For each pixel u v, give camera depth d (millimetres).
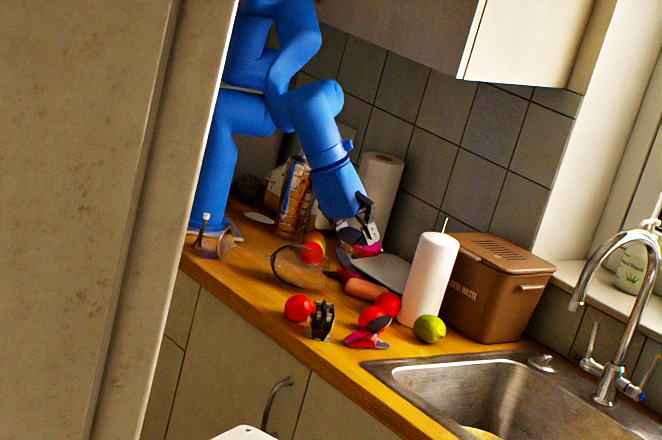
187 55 946
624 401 2497
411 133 2990
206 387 2759
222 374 2706
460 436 2188
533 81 2559
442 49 2475
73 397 1036
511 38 2474
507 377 2580
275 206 3141
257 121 2844
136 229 1004
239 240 2921
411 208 3003
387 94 3051
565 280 2636
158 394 2921
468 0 2412
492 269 2557
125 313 1029
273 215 3164
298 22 2493
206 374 2756
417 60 2533
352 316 2626
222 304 2694
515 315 2625
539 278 2602
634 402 2503
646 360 2483
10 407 1008
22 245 946
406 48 2557
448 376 2500
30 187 927
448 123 2890
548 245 2735
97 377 1056
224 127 2842
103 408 1065
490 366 2555
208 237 2907
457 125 2867
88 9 886
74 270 980
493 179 2787
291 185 2942
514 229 2744
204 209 2918
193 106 967
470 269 2611
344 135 3174
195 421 2801
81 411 1048
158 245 1010
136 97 938
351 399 2333
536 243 2712
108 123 936
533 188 2695
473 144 2830
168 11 920
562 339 2651
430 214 2952
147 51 925
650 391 2479
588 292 2592
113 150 949
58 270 972
